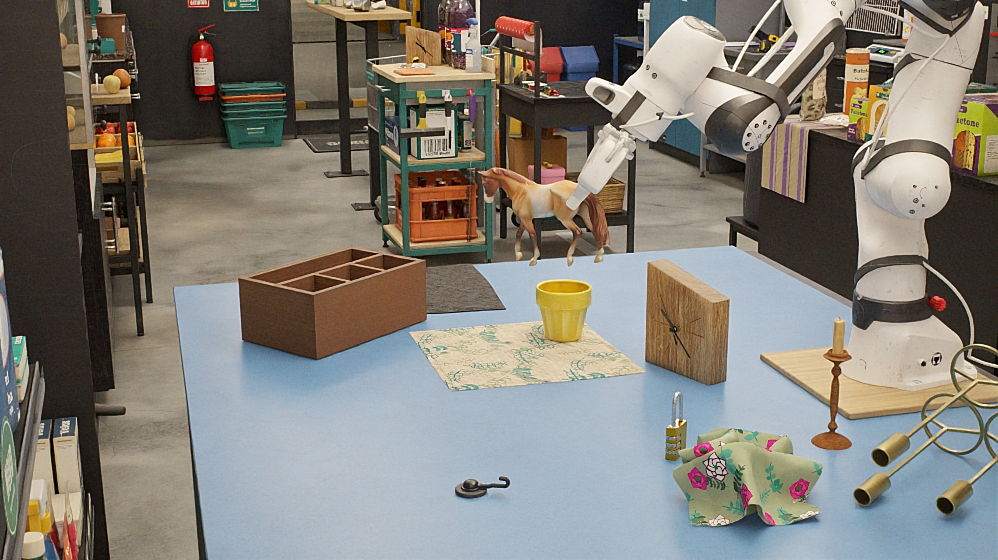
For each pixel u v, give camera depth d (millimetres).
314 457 1875
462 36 5729
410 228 5827
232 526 1659
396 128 5806
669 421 2004
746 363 2266
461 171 6217
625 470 1825
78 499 2131
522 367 2250
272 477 1807
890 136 2026
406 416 2031
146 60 8971
